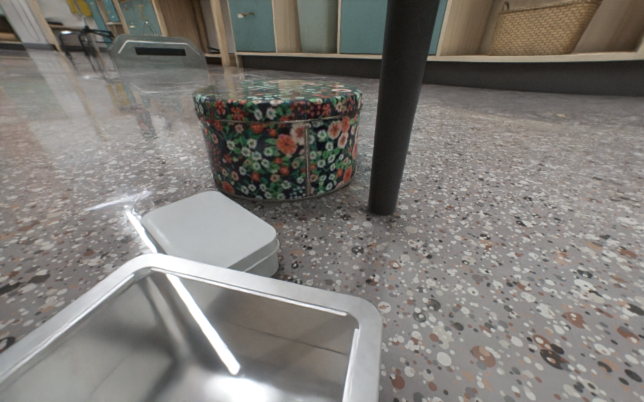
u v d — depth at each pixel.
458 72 1.149
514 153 0.399
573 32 0.925
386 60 0.163
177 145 0.419
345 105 0.245
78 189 0.286
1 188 0.286
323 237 0.216
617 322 0.153
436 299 0.163
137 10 3.319
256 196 0.264
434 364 0.129
